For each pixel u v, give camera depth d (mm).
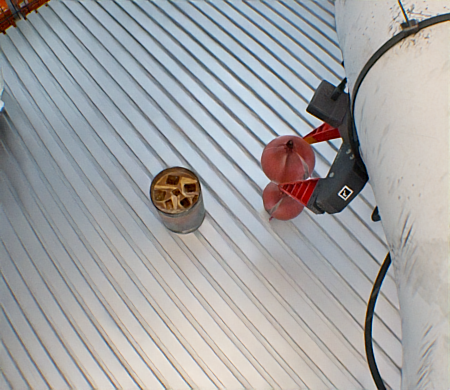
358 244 708
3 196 744
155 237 709
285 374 618
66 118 807
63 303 666
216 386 614
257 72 837
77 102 821
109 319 656
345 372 626
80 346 638
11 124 821
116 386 625
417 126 140
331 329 654
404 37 156
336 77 845
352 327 643
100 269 689
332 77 830
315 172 752
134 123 796
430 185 130
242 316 667
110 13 920
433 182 129
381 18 174
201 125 791
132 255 697
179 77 836
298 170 537
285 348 634
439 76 138
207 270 685
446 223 121
